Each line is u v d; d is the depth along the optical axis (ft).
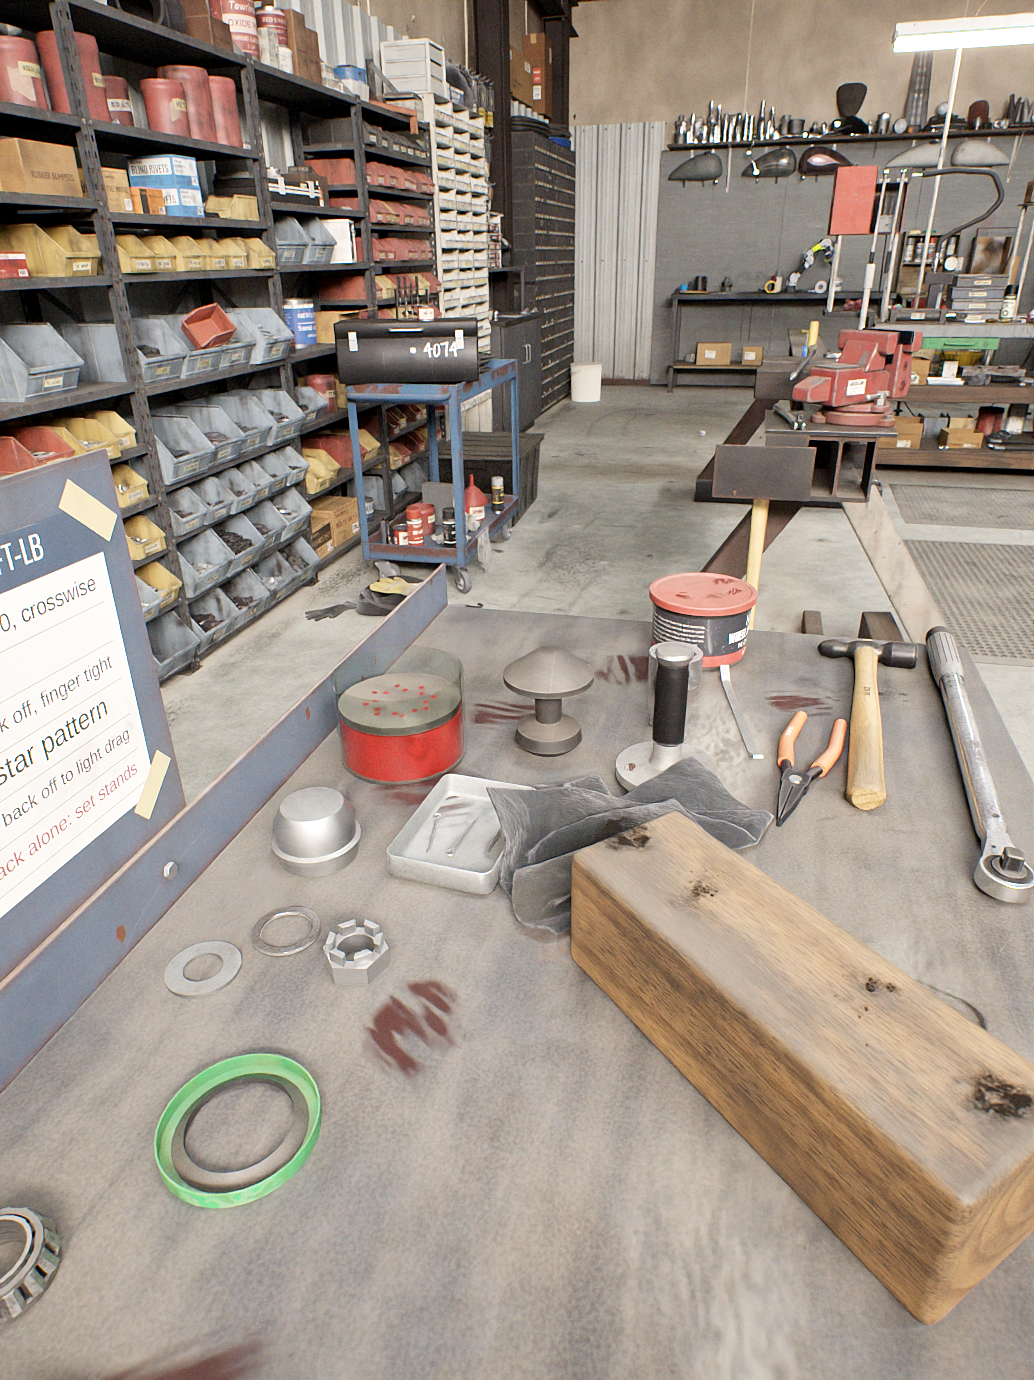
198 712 9.042
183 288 10.728
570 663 2.568
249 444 10.498
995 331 15.946
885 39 25.790
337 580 12.689
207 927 2.010
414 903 2.074
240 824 2.336
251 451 10.622
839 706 2.935
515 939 1.959
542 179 22.960
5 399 7.448
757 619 11.088
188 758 8.208
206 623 10.236
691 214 28.442
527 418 22.417
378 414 14.311
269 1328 1.253
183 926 2.015
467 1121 1.548
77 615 1.701
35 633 1.603
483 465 14.466
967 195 26.404
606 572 12.820
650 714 2.796
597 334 30.876
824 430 6.969
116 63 9.516
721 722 2.848
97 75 7.788
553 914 2.003
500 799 2.220
